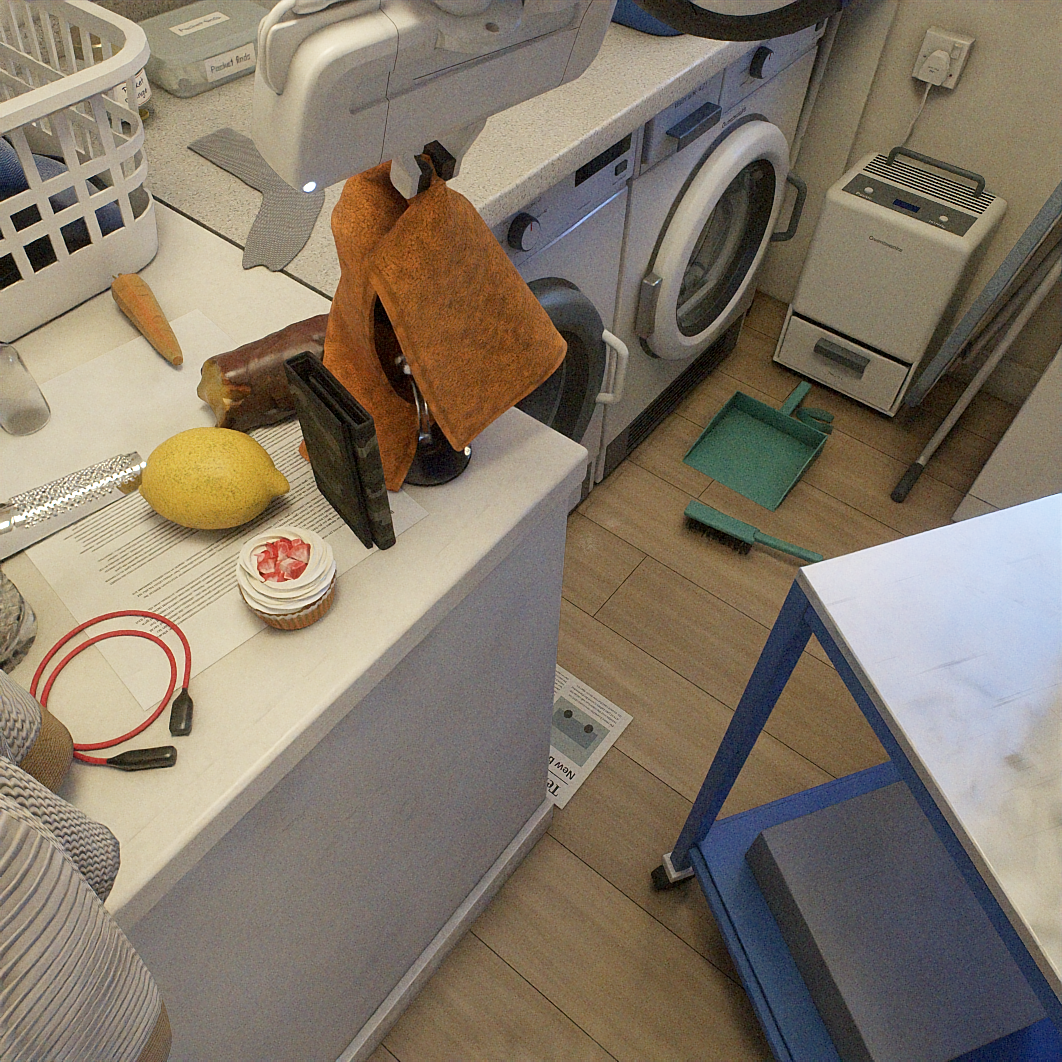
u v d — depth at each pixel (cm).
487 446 70.7
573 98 106.9
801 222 209.4
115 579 62.0
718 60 117.7
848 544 178.5
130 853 50.4
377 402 70.7
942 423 183.3
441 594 62.2
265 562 57.2
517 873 137.1
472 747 92.0
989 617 67.8
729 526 173.4
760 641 163.9
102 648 58.6
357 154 40.6
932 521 182.6
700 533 179.5
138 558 63.2
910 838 109.6
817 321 193.6
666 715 154.2
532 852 139.1
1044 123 166.4
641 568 173.8
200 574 62.4
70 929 28.9
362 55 35.9
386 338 72.0
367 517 62.4
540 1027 124.1
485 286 55.8
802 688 158.0
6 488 67.0
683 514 182.5
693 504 176.7
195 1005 68.5
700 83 116.9
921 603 68.5
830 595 68.8
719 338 200.2
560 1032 123.8
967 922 103.6
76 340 77.7
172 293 82.1
